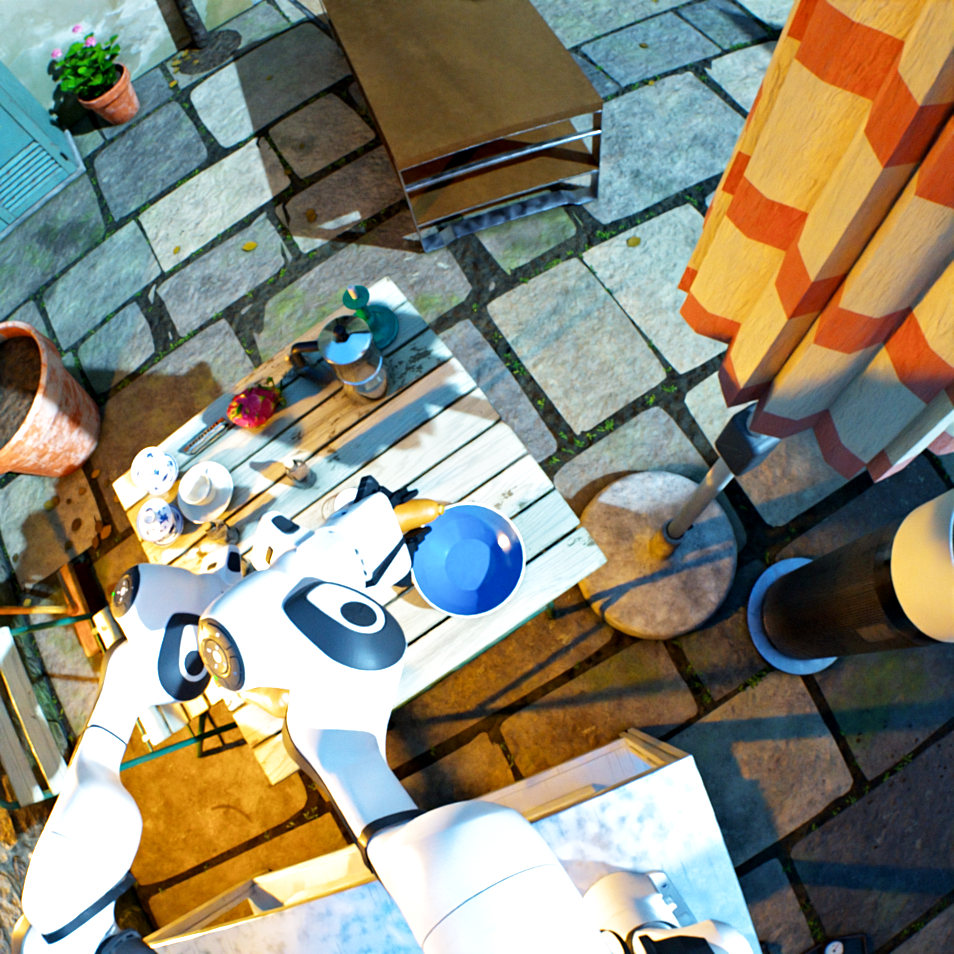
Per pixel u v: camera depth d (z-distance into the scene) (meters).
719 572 1.667
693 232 1.844
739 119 1.850
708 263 0.490
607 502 1.755
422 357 1.217
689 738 1.693
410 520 0.837
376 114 1.636
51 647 2.160
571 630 1.798
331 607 0.573
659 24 1.957
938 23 0.173
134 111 2.421
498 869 0.398
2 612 1.758
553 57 1.544
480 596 1.123
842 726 1.597
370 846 0.527
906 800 1.523
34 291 2.406
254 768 1.946
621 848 1.007
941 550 0.781
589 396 1.861
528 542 1.135
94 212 2.392
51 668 2.150
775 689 1.654
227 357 2.138
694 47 1.916
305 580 0.624
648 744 1.352
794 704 1.637
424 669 1.148
